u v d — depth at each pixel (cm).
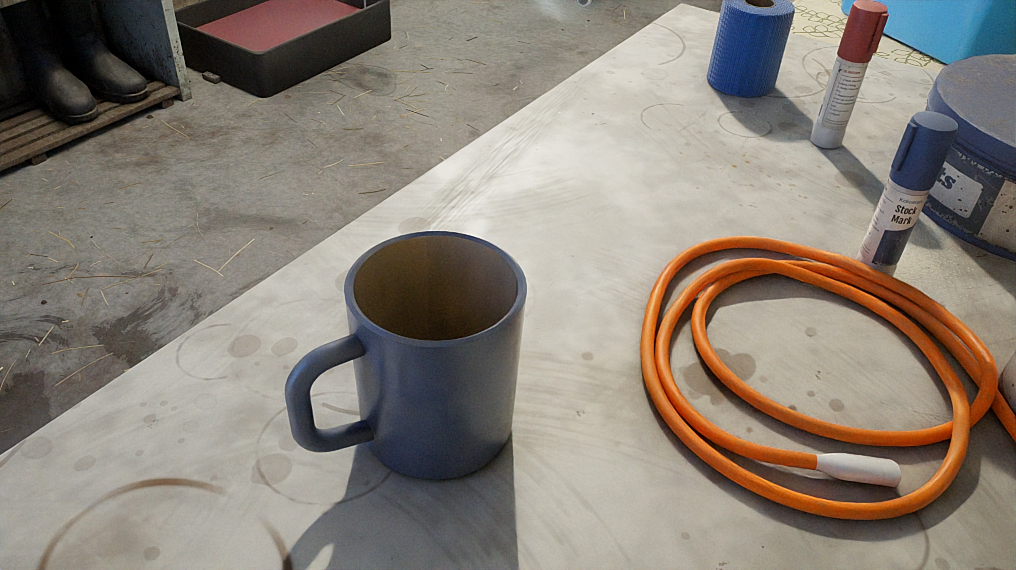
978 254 57.3
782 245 55.8
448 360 34.9
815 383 46.9
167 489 39.5
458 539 38.1
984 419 45.4
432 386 35.9
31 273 189.8
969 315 52.2
